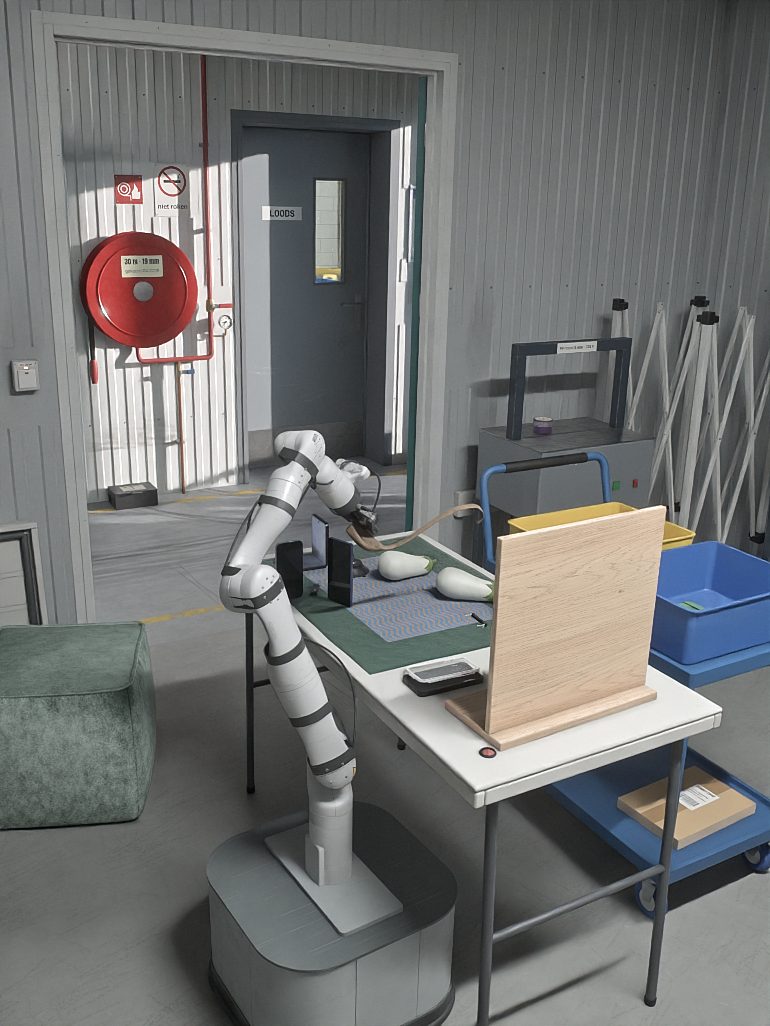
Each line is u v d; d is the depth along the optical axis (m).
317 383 6.260
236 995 2.004
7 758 2.536
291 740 3.125
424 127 3.826
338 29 3.381
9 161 2.991
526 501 3.717
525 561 1.683
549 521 2.757
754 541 4.205
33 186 3.044
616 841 2.383
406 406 6.324
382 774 2.951
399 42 3.498
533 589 1.712
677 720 1.854
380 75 5.587
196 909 2.367
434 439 4.067
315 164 5.834
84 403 5.297
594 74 3.953
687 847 2.372
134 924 2.312
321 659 2.143
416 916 1.945
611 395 4.212
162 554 4.714
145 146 5.070
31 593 3.340
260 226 5.777
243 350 5.654
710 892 2.464
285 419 6.221
